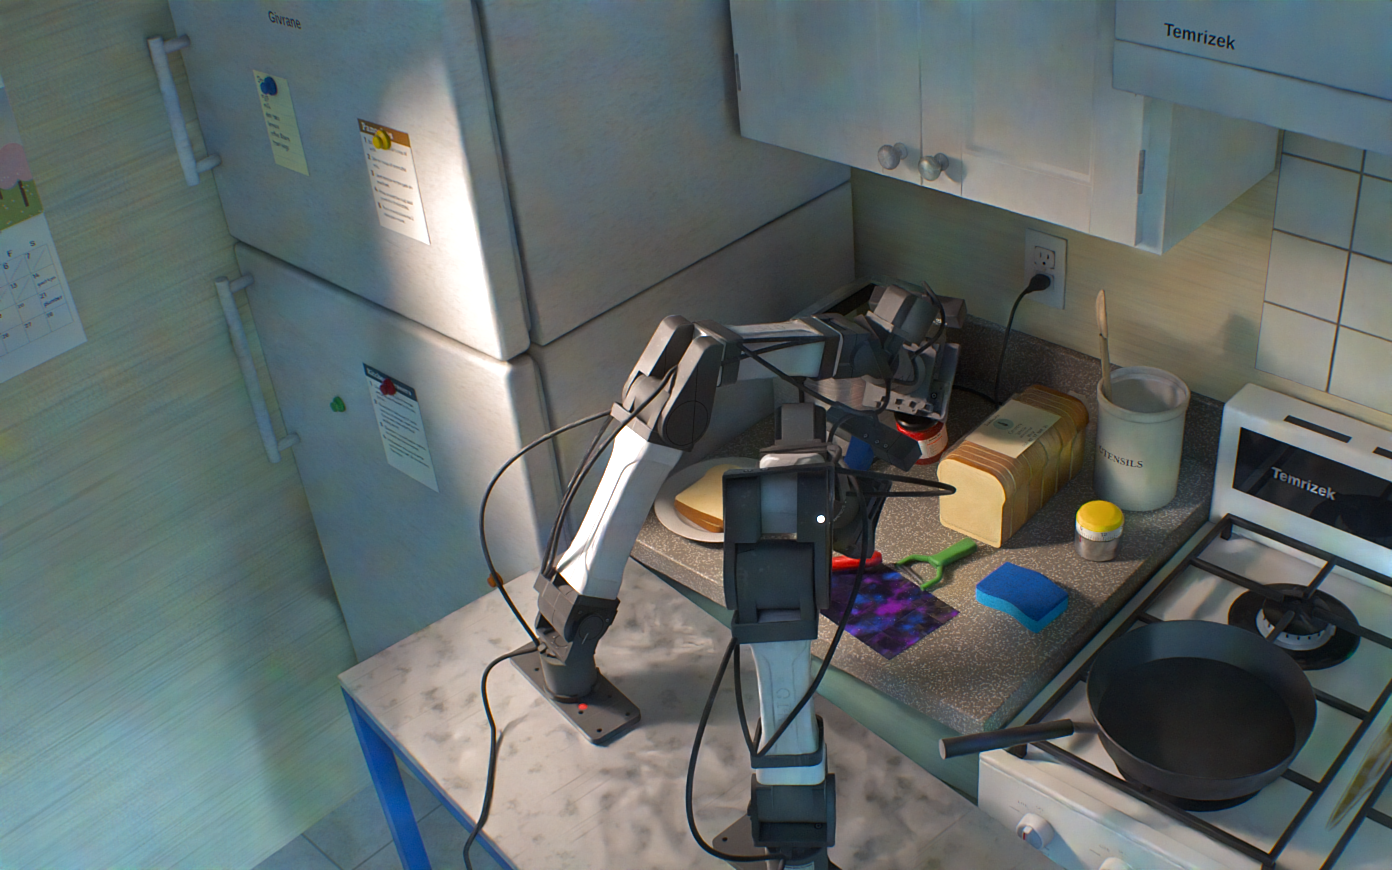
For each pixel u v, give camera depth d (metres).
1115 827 1.538
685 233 1.970
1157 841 1.514
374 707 1.714
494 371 1.826
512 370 1.818
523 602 1.861
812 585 1.240
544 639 1.674
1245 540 1.939
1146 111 1.484
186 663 2.427
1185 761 1.558
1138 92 1.325
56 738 2.269
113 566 2.252
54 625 2.201
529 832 1.536
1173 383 1.926
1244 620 1.804
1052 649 1.732
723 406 2.166
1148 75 1.309
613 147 1.812
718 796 1.563
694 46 1.856
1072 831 1.592
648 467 1.595
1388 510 1.757
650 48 1.799
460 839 2.737
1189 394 1.882
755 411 2.230
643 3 1.762
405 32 1.601
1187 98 1.293
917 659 1.736
